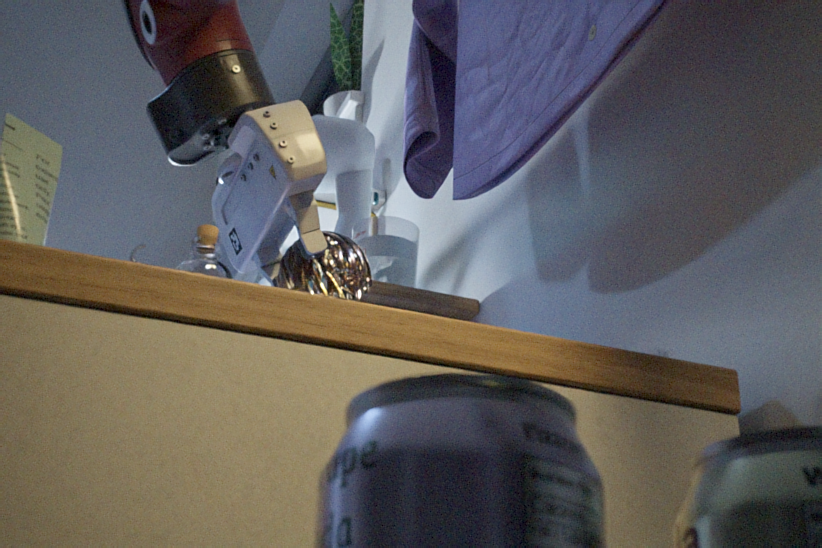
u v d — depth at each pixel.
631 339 1.031
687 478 0.816
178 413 0.710
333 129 1.532
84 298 0.714
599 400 0.815
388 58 1.816
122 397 0.703
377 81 1.848
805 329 0.827
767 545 0.305
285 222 1.141
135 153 2.899
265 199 1.086
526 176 1.285
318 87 2.719
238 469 0.710
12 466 0.668
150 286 0.731
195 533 0.688
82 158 2.847
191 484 0.697
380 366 0.767
